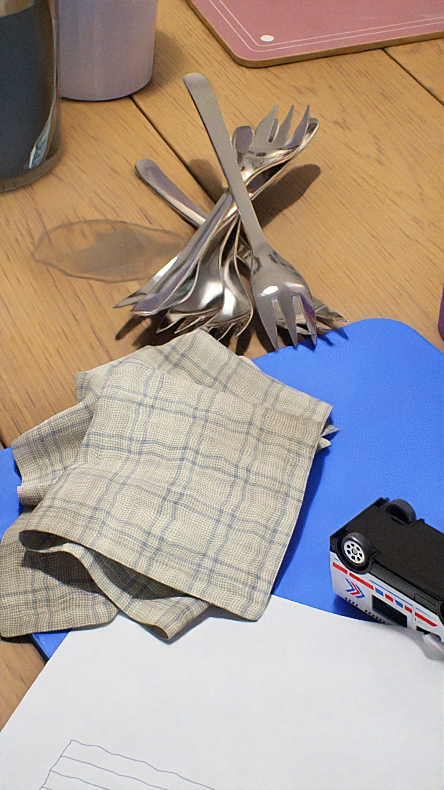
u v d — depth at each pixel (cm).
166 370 72.1
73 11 92.1
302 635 63.4
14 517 68.4
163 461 67.5
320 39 101.2
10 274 82.4
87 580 64.2
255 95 96.8
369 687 61.5
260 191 84.5
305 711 60.6
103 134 93.1
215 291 79.7
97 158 91.1
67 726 60.0
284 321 79.3
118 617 64.0
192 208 86.7
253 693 61.2
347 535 62.6
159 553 64.6
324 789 57.9
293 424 69.4
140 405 69.0
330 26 102.5
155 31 102.9
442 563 61.9
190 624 63.8
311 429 69.4
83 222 86.0
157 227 85.9
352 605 64.8
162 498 65.9
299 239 85.3
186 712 60.5
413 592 61.1
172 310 79.4
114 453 67.9
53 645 63.0
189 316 78.9
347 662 62.4
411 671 61.7
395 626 62.7
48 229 85.6
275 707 60.7
